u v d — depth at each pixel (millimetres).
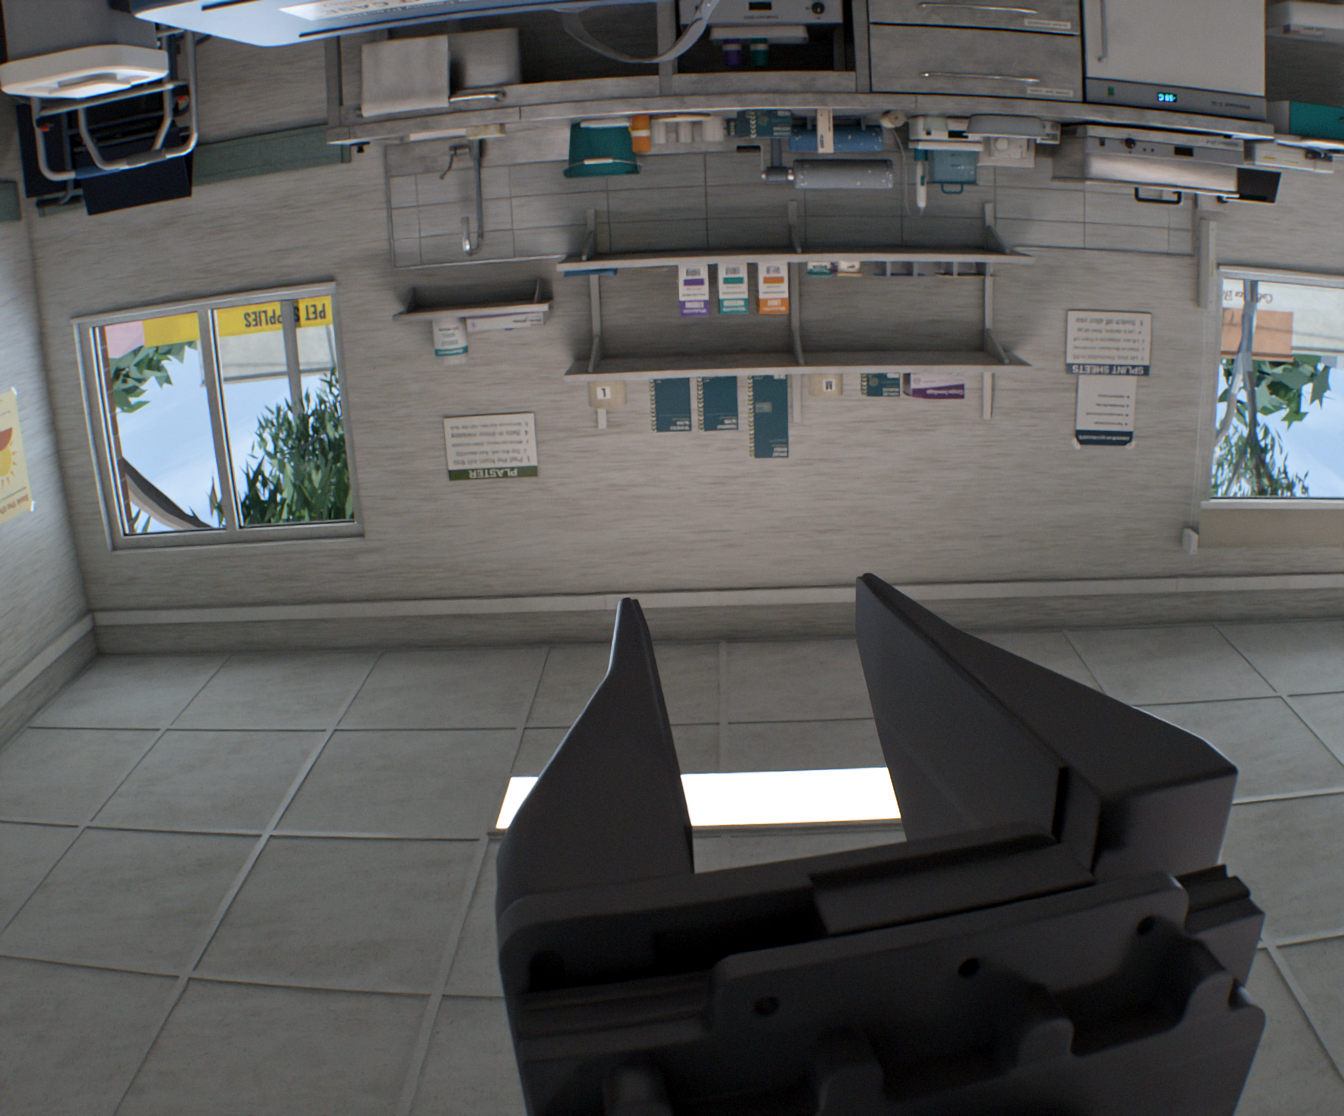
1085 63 2638
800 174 2990
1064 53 2615
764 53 2804
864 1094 99
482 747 3232
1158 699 3319
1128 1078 107
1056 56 2620
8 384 3288
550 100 2699
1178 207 3301
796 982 99
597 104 2687
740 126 2814
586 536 3753
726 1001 98
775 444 3390
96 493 3703
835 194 3331
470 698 3533
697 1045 100
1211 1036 107
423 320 3480
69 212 3321
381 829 2827
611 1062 99
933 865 114
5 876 2559
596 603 3812
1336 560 3740
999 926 102
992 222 3331
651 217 3367
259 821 2860
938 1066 105
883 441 3621
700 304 3239
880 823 2760
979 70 2645
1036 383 3538
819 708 3386
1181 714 3218
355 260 3412
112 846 2723
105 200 3121
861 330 3488
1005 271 3405
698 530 3741
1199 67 2617
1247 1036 109
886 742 185
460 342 3401
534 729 3326
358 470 3674
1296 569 3757
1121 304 3430
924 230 3366
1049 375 3526
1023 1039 101
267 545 3774
